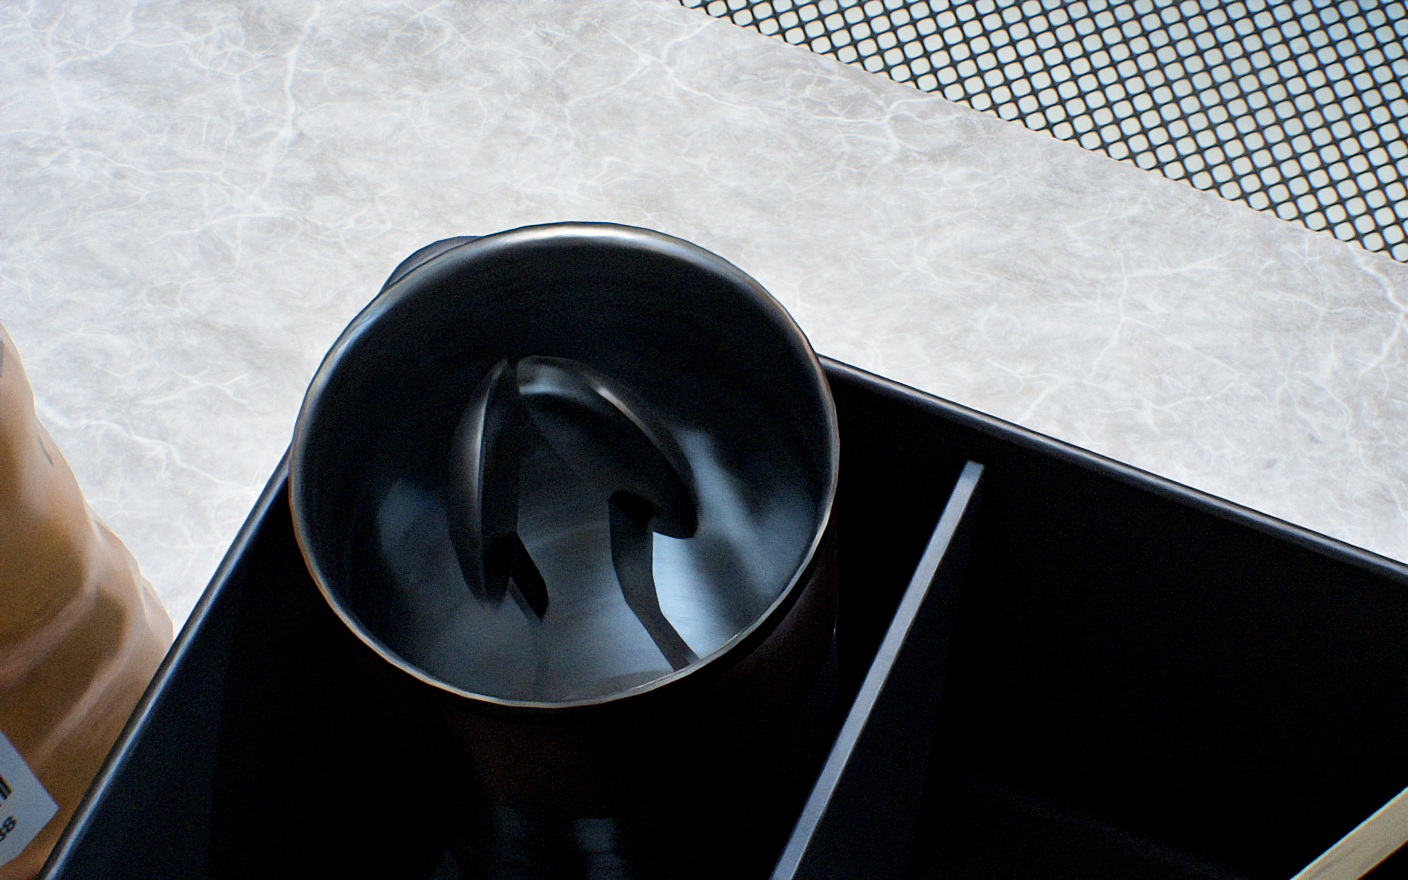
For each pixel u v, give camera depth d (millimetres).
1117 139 1678
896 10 1735
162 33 552
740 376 376
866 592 424
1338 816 418
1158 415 496
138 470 505
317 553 343
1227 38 1708
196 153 537
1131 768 435
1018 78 1704
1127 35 1714
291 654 392
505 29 546
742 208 523
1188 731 416
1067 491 374
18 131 543
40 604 369
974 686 433
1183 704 410
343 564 367
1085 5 1727
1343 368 498
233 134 539
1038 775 452
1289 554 362
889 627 364
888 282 513
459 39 546
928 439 378
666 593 447
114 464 506
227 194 532
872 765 372
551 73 541
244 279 523
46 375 516
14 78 549
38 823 401
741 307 359
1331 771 407
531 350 383
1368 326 502
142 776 361
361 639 335
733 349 371
